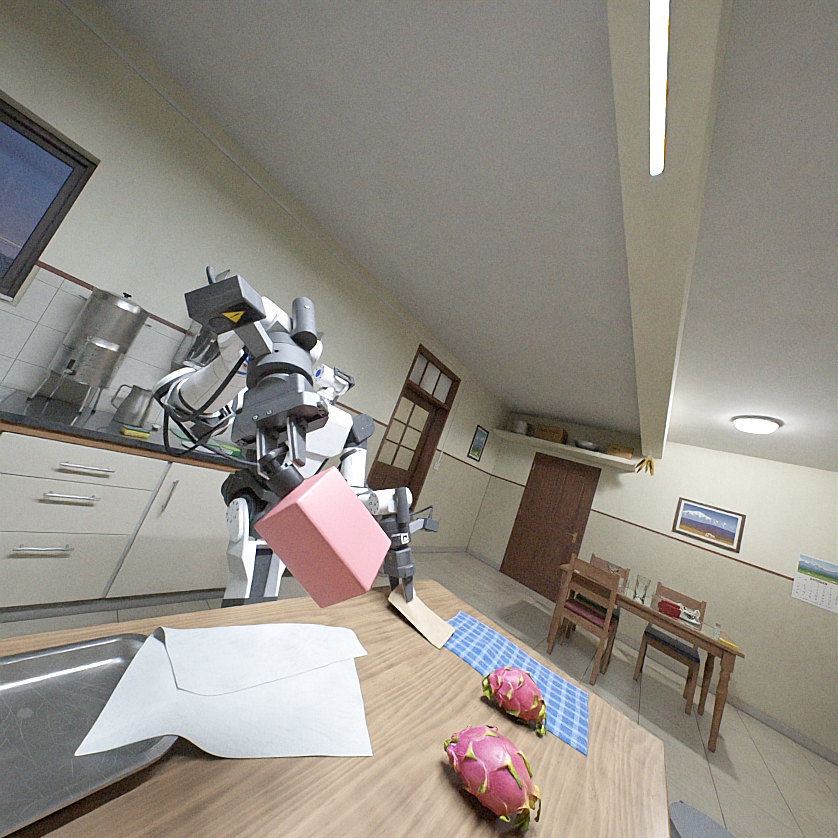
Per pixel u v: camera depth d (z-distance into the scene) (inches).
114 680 14.89
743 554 137.36
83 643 15.17
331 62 52.57
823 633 118.39
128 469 55.78
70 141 58.72
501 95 48.35
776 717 118.16
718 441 143.59
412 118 56.45
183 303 74.68
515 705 22.13
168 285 72.03
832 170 42.82
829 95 36.77
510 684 22.65
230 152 76.32
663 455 166.50
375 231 90.16
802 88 37.00
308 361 17.49
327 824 12.58
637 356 83.31
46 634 15.89
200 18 53.44
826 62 34.65
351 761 15.37
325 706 17.78
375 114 58.18
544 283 85.18
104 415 63.92
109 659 15.66
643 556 157.12
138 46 62.15
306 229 93.06
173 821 11.04
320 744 15.56
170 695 14.23
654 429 129.01
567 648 119.62
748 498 142.35
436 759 17.18
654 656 142.44
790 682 118.98
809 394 89.11
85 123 58.89
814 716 113.51
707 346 85.50
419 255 93.32
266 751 14.34
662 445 144.44
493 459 220.47
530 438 195.11
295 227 90.98
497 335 123.51
